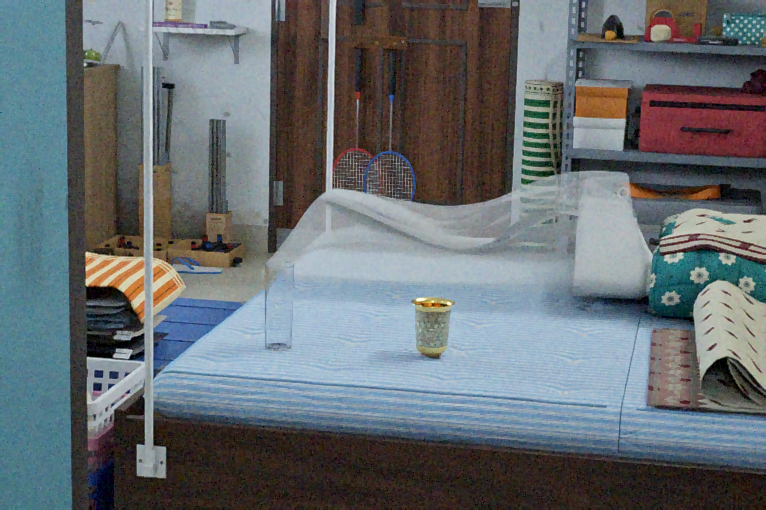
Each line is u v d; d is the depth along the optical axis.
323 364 3.375
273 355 3.424
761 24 5.942
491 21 6.462
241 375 3.285
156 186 6.731
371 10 6.547
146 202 3.161
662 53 6.356
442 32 6.508
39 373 1.476
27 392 1.452
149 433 3.253
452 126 6.573
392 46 6.546
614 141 6.072
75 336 1.618
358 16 6.539
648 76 6.384
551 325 3.749
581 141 6.096
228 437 3.245
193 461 3.270
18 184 1.404
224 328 3.643
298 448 3.221
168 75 6.764
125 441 3.291
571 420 3.141
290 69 6.659
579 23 6.375
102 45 6.795
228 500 3.271
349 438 3.196
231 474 3.259
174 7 6.627
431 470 3.176
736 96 5.948
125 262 3.989
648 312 3.898
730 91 6.080
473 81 6.522
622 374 3.358
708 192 6.075
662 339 3.593
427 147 6.609
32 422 1.467
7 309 1.398
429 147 6.608
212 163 6.714
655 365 3.387
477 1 6.458
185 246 6.756
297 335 3.599
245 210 6.811
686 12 6.070
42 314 1.474
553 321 3.782
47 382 1.495
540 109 6.298
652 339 3.593
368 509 3.217
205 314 4.324
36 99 1.430
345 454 3.204
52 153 1.473
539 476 3.135
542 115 6.301
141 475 3.294
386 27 6.549
